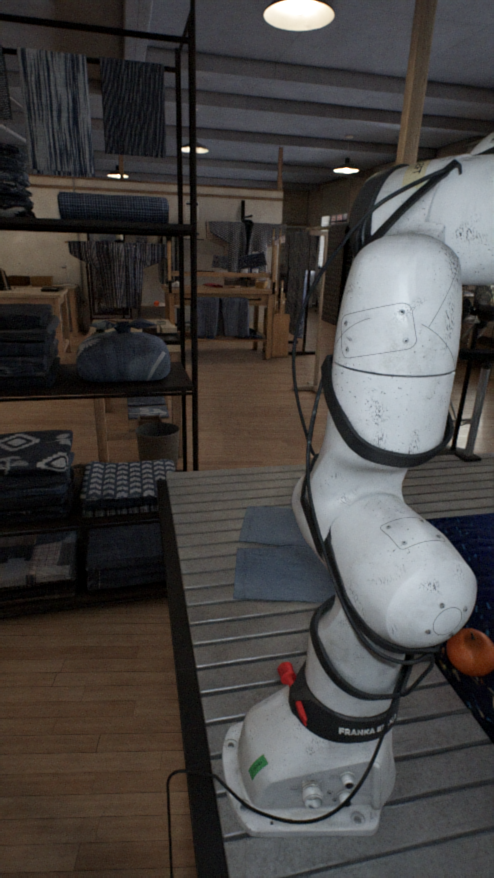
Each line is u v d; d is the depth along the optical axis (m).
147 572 1.935
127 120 1.620
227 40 3.935
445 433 0.480
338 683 0.534
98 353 1.626
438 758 0.658
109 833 1.200
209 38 3.908
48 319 1.707
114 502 1.788
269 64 4.347
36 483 1.703
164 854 1.162
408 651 0.456
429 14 2.751
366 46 3.963
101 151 8.767
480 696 0.752
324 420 4.182
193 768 0.639
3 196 1.388
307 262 6.414
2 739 1.418
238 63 4.290
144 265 5.940
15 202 1.404
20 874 1.117
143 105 1.616
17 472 1.662
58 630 1.824
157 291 8.047
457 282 0.405
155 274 7.947
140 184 7.444
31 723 1.468
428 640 0.427
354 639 0.496
